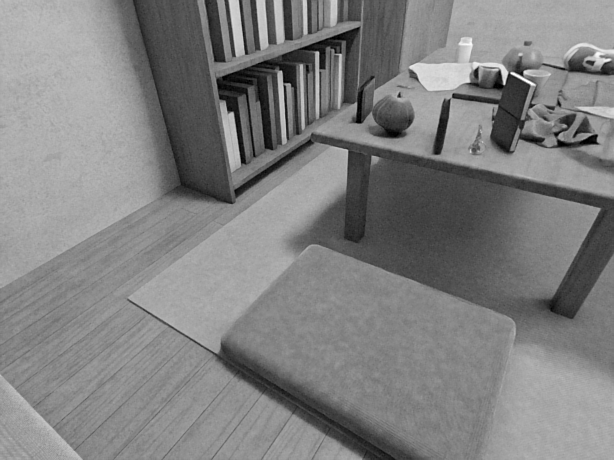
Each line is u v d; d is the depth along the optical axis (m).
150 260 1.126
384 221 1.222
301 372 0.725
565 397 0.732
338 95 1.857
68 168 1.109
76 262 1.133
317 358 0.748
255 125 1.430
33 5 0.918
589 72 1.227
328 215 1.263
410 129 0.913
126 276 1.074
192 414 0.744
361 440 0.684
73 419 0.746
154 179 1.377
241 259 1.101
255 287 1.007
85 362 0.851
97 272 1.093
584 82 1.147
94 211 1.220
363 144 0.867
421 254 1.085
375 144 0.855
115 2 1.073
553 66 1.288
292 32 1.401
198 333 0.892
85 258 1.147
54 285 1.057
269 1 1.295
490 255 1.069
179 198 1.406
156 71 1.207
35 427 0.353
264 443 0.695
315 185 1.426
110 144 1.194
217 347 0.859
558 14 2.213
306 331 0.801
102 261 1.132
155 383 0.801
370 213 1.262
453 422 0.637
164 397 0.775
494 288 0.968
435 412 0.652
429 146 0.833
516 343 0.834
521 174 0.718
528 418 0.703
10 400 0.376
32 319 0.959
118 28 1.103
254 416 0.736
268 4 1.303
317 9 1.517
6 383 0.416
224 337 0.807
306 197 1.360
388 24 1.908
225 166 1.265
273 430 0.713
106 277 1.074
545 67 1.295
